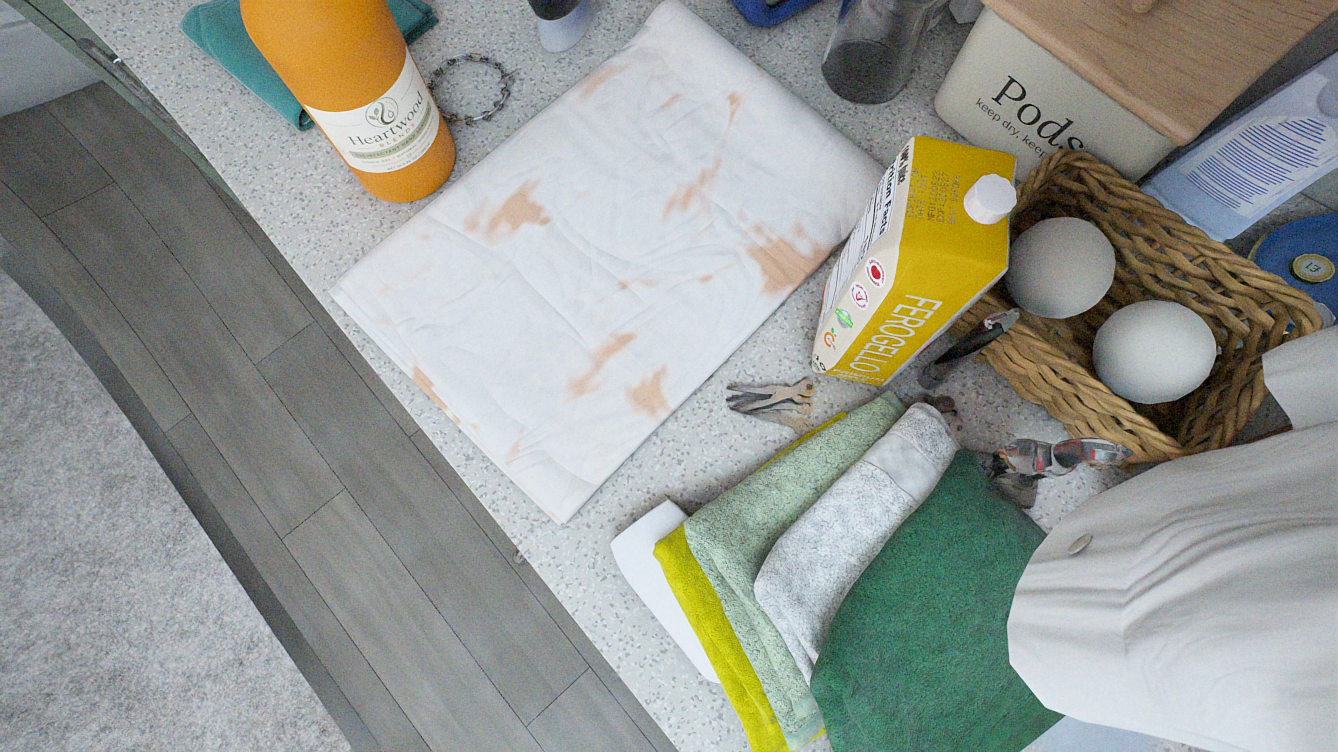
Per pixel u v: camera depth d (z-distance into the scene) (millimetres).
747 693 423
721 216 546
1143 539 205
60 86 1609
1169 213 476
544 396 502
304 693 1277
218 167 559
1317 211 562
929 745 421
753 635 425
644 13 608
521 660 1297
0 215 1534
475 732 1262
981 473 459
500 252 534
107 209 1546
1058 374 460
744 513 450
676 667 459
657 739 1263
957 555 430
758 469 491
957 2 600
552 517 482
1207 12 463
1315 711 150
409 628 1310
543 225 541
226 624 1309
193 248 1523
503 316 520
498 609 1322
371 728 1260
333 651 1296
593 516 485
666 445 500
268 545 1348
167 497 1373
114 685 1279
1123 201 492
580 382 506
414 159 510
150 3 601
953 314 372
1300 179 484
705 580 437
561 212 545
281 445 1403
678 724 449
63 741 1257
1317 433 197
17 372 1441
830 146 551
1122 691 202
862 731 399
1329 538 155
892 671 408
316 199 552
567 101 571
